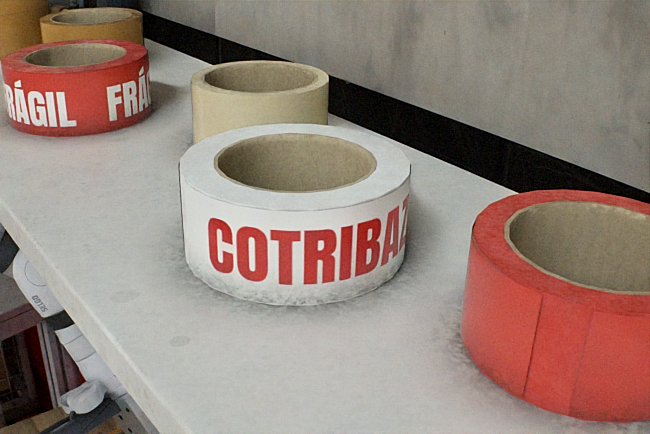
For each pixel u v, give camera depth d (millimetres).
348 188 325
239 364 286
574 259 327
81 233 385
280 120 461
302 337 303
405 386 275
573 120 454
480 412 261
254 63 528
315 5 639
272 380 277
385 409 263
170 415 261
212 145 372
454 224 402
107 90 519
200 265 339
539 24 456
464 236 389
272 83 534
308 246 312
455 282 345
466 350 293
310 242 312
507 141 503
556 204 315
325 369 284
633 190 431
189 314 317
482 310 276
